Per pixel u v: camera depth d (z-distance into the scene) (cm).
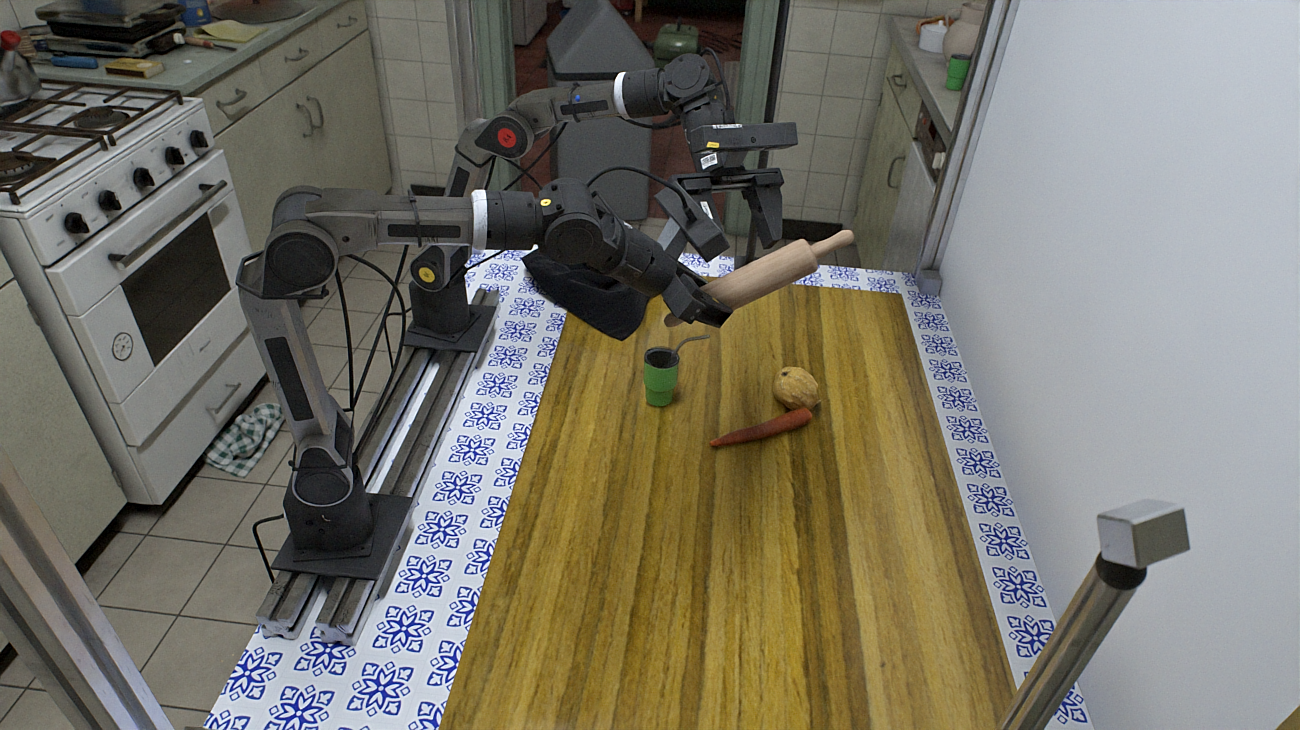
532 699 87.2
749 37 282.9
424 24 292.8
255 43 222.1
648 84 99.0
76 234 158.8
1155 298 83.7
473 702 86.6
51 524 168.6
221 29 224.3
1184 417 77.0
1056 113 111.8
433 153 323.0
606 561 102.6
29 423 160.4
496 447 118.2
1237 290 71.2
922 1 271.3
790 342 142.9
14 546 52.2
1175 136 82.7
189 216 190.5
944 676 91.8
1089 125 101.7
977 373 133.3
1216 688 69.1
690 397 129.4
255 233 234.3
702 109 96.0
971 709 88.7
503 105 306.9
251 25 234.3
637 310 145.5
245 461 214.7
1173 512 45.6
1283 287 65.6
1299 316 63.6
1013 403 117.6
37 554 54.8
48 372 163.9
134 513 199.1
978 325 134.9
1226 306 72.4
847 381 134.8
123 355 172.9
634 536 106.1
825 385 133.6
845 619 97.4
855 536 107.9
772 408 128.3
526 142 105.8
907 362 139.9
